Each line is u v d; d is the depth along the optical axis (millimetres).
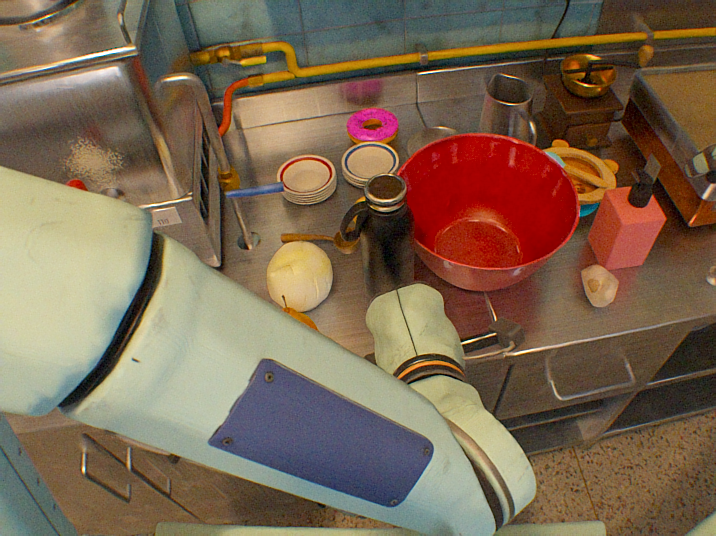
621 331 891
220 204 1097
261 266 1004
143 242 186
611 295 882
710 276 918
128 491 1108
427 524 308
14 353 159
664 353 1013
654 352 1000
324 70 1111
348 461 246
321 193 1057
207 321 199
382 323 453
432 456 279
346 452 244
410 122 1207
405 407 275
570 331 897
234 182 898
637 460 1636
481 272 811
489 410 1080
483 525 311
